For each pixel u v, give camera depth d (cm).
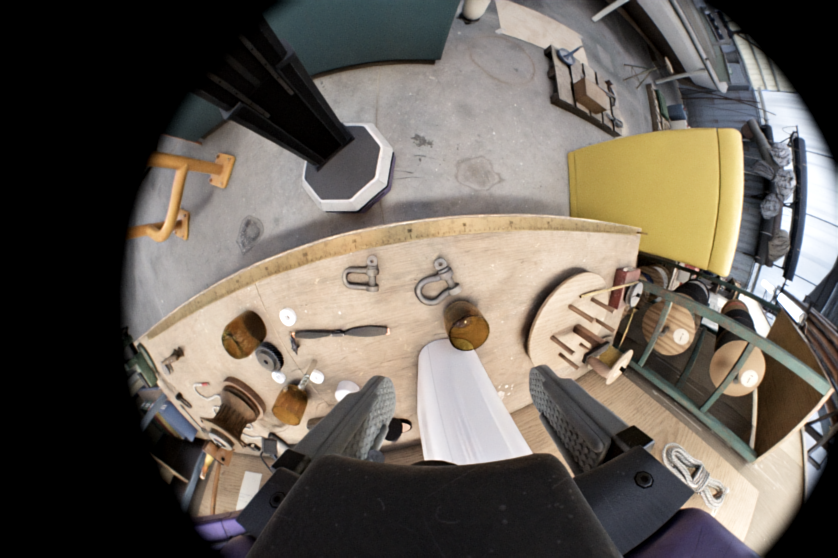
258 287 16.9
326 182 52.4
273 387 23.1
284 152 42.0
